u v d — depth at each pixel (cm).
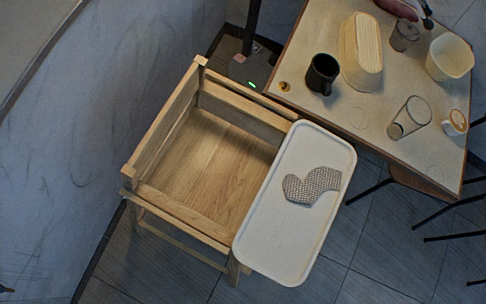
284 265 86.4
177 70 148.6
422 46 105.1
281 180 92.1
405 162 93.3
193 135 115.2
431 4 105.4
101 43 82.1
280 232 88.6
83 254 138.5
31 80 63.6
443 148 94.7
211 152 113.7
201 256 134.5
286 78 99.9
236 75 166.7
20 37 54.3
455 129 89.7
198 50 163.0
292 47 102.9
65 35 66.8
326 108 97.4
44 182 86.7
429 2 105.2
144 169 91.5
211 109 179.4
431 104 98.7
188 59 155.5
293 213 89.8
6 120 61.7
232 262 108.1
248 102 99.0
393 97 99.0
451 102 99.2
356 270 158.1
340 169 92.9
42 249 100.6
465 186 169.0
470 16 97.5
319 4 108.4
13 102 60.3
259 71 167.4
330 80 91.0
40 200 88.3
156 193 92.2
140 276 158.1
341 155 94.0
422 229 162.9
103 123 105.5
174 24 119.9
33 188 82.5
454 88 100.8
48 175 87.2
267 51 170.7
